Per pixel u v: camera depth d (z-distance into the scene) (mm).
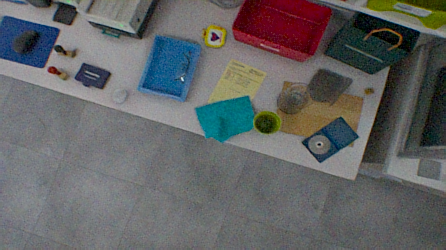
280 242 1789
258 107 985
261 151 965
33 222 1794
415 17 590
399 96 1071
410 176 957
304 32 1015
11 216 1799
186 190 1827
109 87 991
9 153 1850
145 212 1809
